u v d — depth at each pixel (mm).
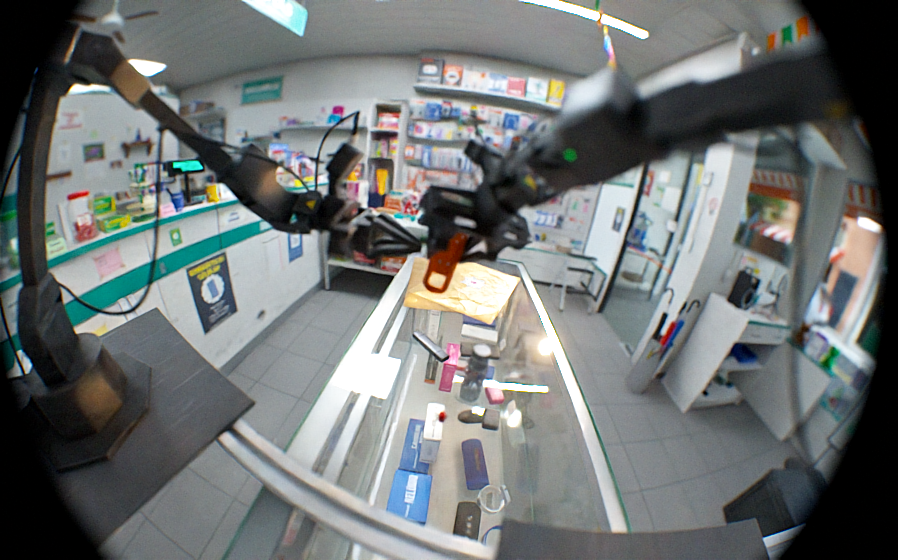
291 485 181
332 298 2387
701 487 756
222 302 1225
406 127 3015
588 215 3278
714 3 586
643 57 1617
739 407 1245
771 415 963
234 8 1321
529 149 202
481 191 283
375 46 2649
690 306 1333
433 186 267
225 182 253
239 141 3527
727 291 1361
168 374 235
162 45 1438
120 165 1338
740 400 1257
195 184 3420
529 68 2669
